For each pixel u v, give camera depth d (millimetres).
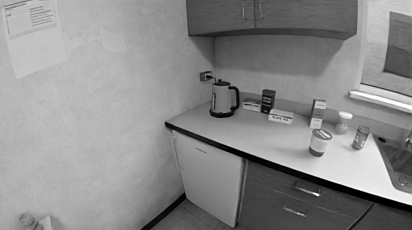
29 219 322
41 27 342
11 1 199
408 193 277
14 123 337
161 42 846
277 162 594
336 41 684
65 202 552
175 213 1283
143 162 954
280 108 1087
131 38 693
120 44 657
